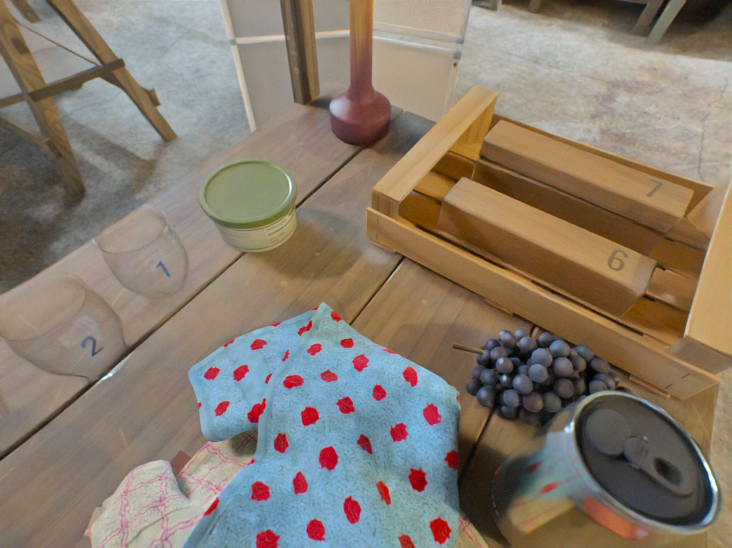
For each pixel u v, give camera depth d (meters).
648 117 1.902
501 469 0.278
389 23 1.373
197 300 0.399
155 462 0.298
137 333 0.377
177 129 1.798
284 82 1.493
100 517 0.270
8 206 1.502
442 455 0.284
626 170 0.410
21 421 0.333
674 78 2.094
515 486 0.241
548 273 0.400
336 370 0.330
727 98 1.976
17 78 1.289
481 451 0.322
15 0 2.211
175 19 2.416
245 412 0.305
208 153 1.706
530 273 0.416
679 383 0.330
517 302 0.373
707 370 0.312
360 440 0.283
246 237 0.413
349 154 0.538
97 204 1.518
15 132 1.451
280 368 0.318
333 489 0.261
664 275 0.417
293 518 0.260
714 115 1.902
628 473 0.178
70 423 0.331
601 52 2.261
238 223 0.391
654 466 0.181
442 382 0.309
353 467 0.265
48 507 0.300
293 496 0.271
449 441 0.288
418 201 0.476
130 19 2.391
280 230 0.425
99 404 0.339
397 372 0.321
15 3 2.224
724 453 1.051
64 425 0.330
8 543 0.291
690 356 0.311
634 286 0.356
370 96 0.522
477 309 0.398
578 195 0.417
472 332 0.383
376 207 0.404
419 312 0.394
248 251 0.433
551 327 0.370
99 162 1.657
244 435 0.322
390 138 0.560
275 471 0.284
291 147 0.544
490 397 0.313
